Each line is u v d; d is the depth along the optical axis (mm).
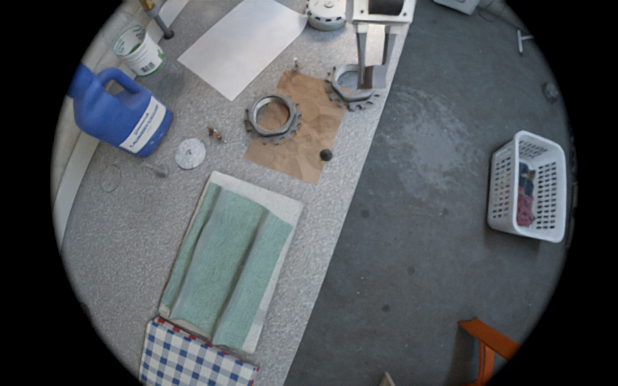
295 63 510
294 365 1185
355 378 1166
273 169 480
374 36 548
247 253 402
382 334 1215
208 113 508
